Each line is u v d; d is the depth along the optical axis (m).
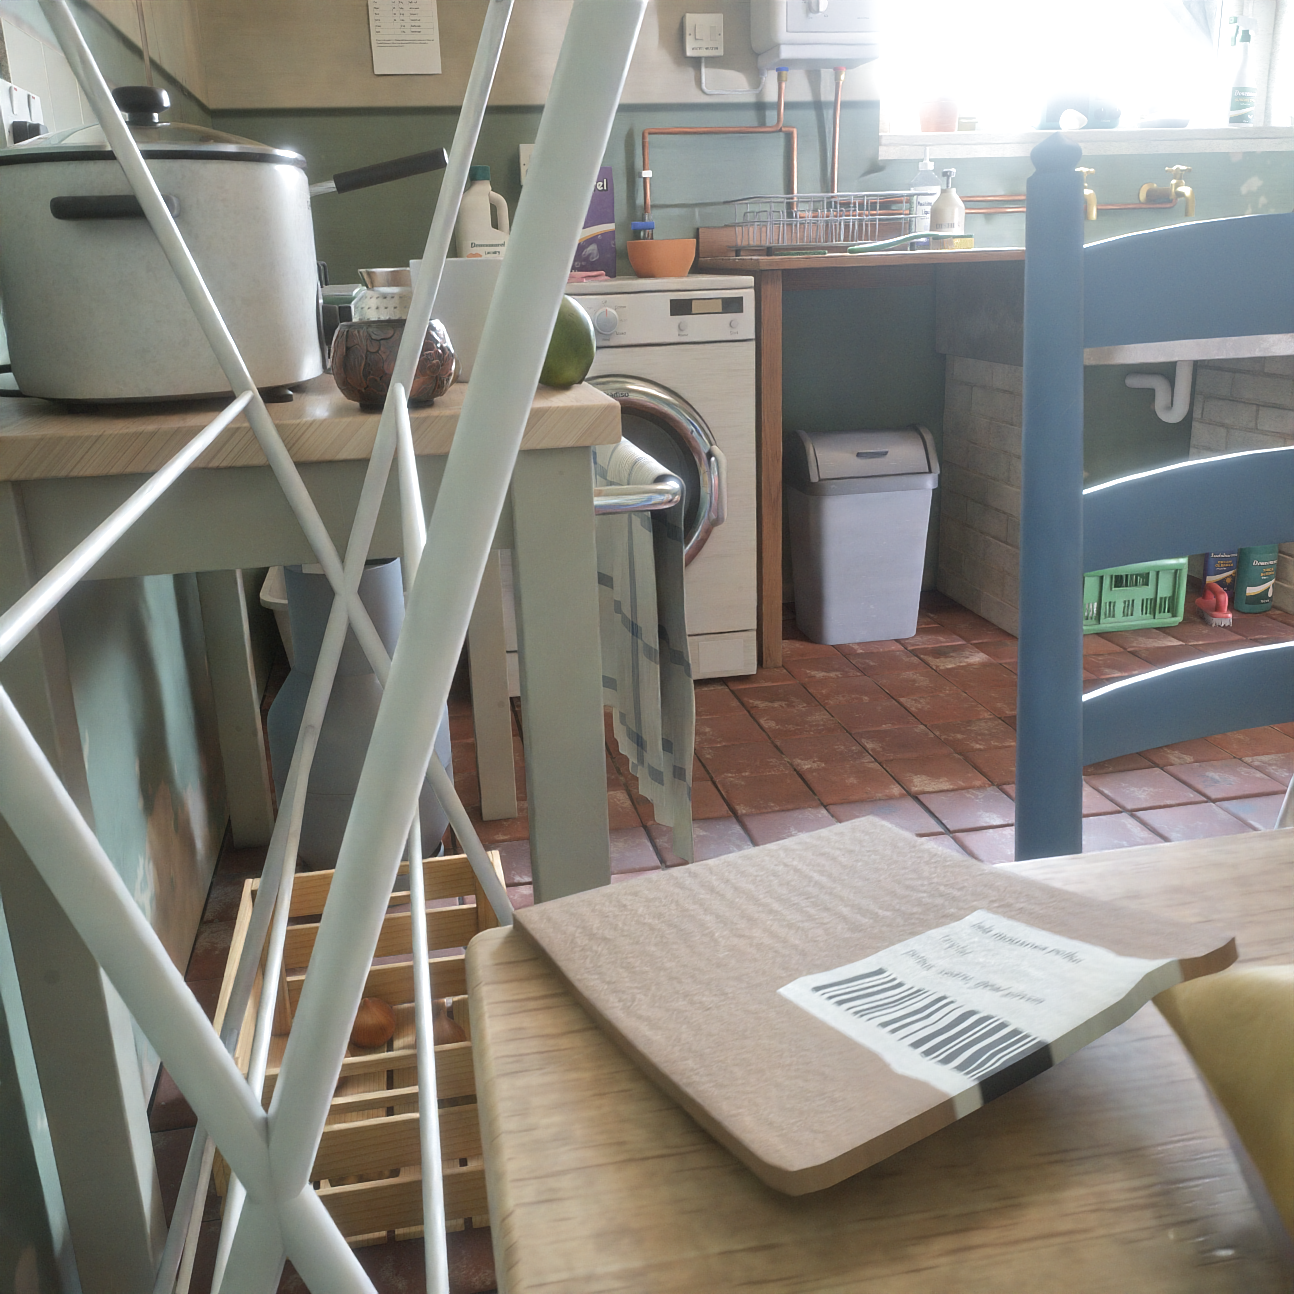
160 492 0.483
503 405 0.264
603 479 1.223
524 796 2.222
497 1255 0.206
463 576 0.273
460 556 0.271
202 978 1.695
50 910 0.954
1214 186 3.277
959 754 2.354
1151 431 3.442
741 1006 0.236
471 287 1.052
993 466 3.046
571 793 1.008
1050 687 0.640
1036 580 0.632
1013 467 2.950
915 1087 0.199
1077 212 0.595
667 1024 0.232
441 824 1.863
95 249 0.882
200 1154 0.974
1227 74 3.449
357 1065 1.154
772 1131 0.195
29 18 1.343
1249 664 0.696
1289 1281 0.175
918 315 3.224
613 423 0.910
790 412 3.232
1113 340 0.629
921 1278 0.182
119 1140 1.019
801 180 3.071
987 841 1.996
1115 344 0.630
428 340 0.895
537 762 0.995
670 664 1.127
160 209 0.782
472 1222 1.244
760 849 0.306
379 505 0.864
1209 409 3.364
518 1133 0.215
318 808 1.776
